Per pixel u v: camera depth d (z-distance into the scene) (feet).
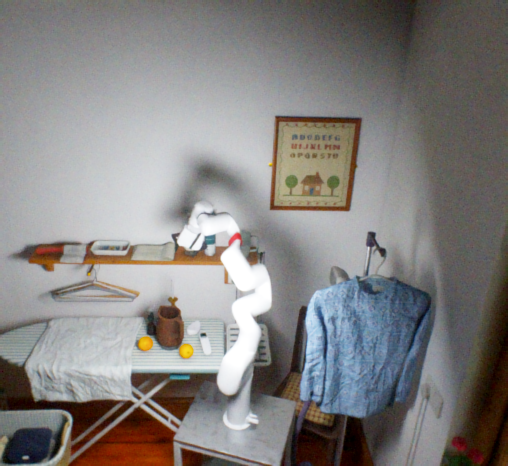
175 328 7.594
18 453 6.983
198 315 9.204
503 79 4.837
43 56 7.231
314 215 8.442
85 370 7.303
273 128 7.794
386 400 6.826
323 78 7.503
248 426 7.028
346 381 6.734
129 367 7.337
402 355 6.502
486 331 5.293
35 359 7.405
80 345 7.772
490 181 5.048
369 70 7.478
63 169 7.948
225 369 6.357
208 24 7.130
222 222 6.533
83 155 7.865
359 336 6.414
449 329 5.908
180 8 7.030
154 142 7.819
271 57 7.350
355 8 7.112
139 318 8.417
